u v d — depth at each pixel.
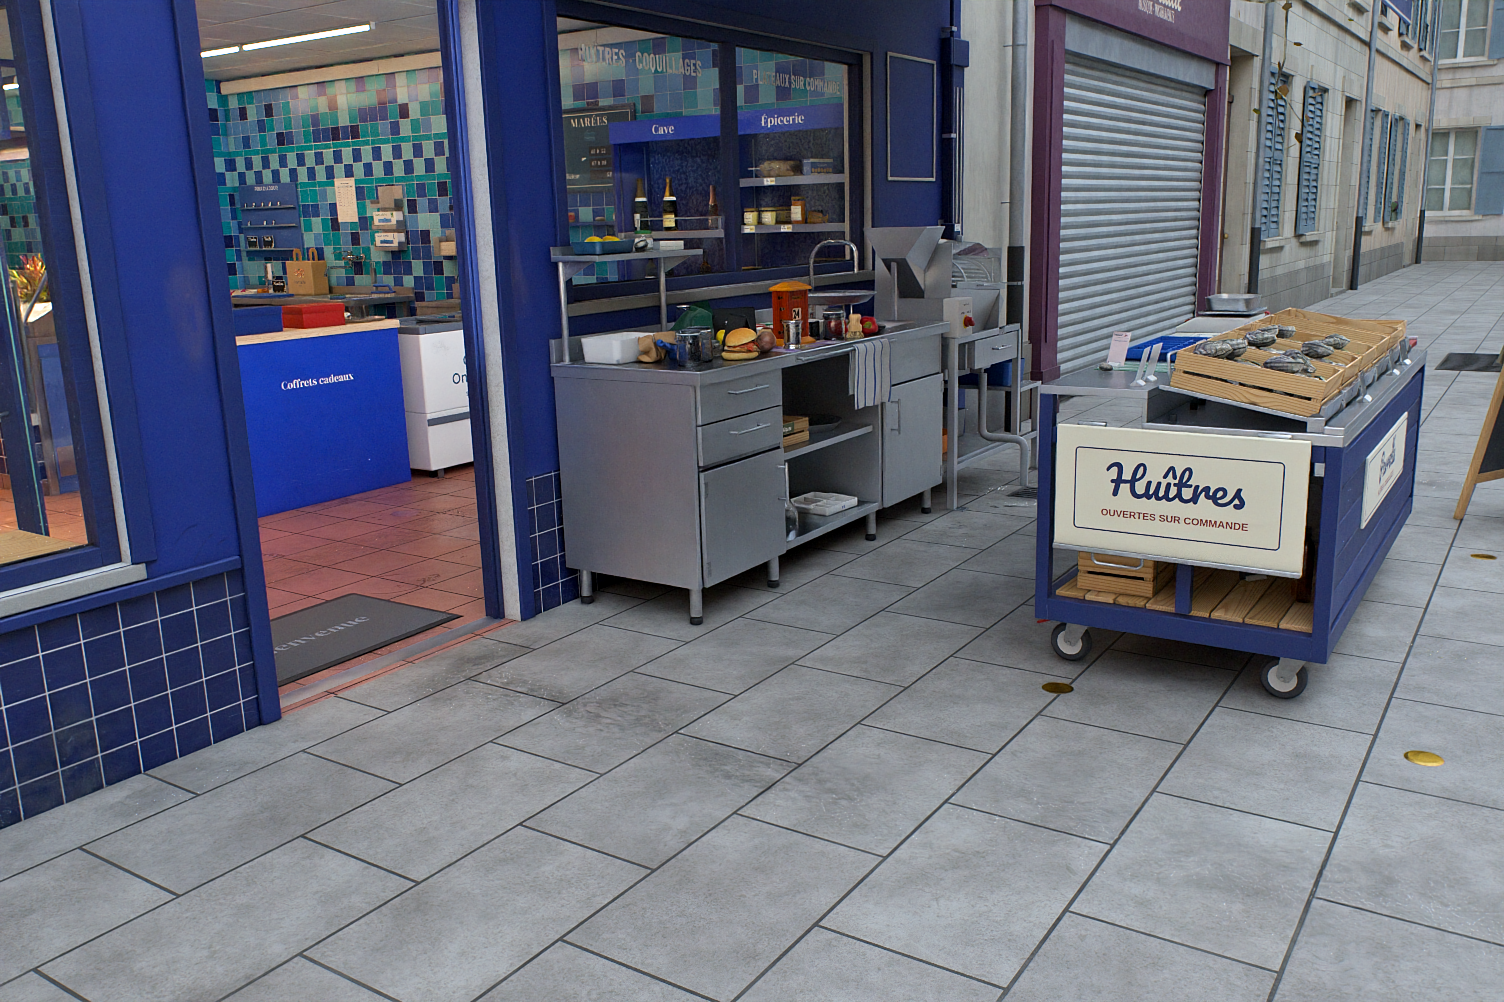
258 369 5.884
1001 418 7.786
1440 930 2.331
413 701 3.605
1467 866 2.550
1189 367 3.297
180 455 3.182
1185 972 2.226
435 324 6.661
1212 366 3.263
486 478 4.213
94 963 2.354
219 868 2.691
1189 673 3.642
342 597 4.625
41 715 2.950
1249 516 3.211
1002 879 2.553
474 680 3.757
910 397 5.267
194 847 2.787
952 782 2.993
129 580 3.086
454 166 4.013
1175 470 3.294
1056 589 3.706
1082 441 3.422
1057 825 2.770
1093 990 2.183
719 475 4.127
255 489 5.934
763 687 3.632
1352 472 3.320
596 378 4.189
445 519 5.826
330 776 3.127
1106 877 2.549
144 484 3.092
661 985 2.234
